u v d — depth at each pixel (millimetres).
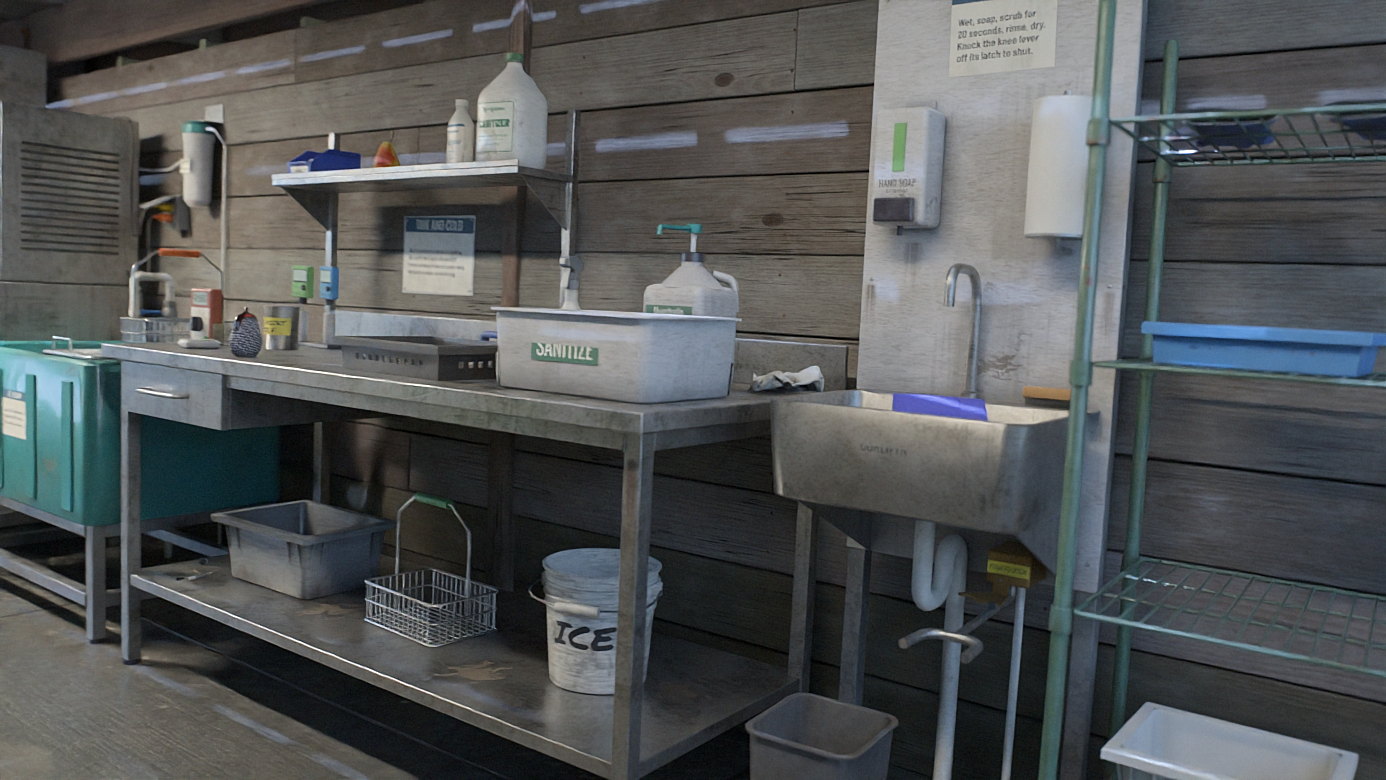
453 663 2207
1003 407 1871
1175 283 1899
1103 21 1439
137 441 2732
